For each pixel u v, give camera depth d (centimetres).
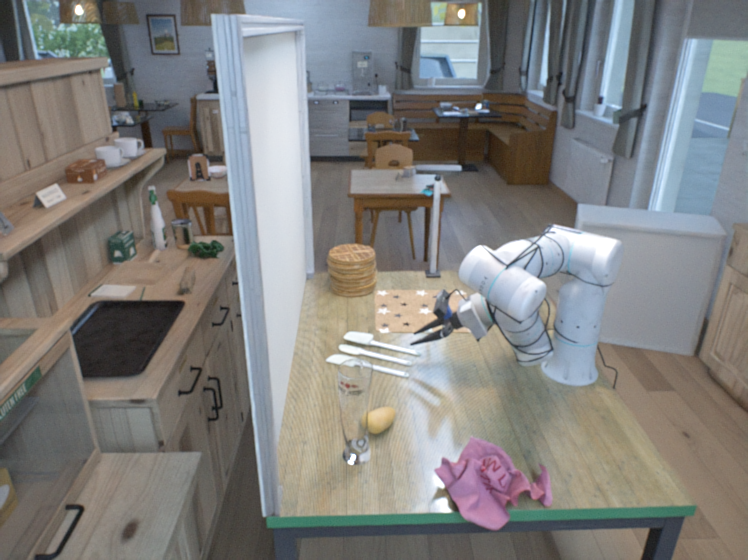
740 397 280.8
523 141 668.0
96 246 216.8
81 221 205.2
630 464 131.8
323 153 789.5
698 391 301.7
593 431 142.4
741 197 341.6
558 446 137.3
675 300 325.9
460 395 156.0
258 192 113.0
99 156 201.4
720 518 223.8
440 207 386.9
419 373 165.8
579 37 568.4
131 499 122.4
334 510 118.9
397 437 140.0
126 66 785.6
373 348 178.5
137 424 150.8
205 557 194.7
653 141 462.1
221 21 78.5
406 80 803.8
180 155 835.5
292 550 123.0
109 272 218.9
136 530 114.9
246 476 243.6
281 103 152.6
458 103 819.6
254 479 242.0
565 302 155.2
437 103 818.9
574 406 151.8
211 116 765.1
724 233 304.2
